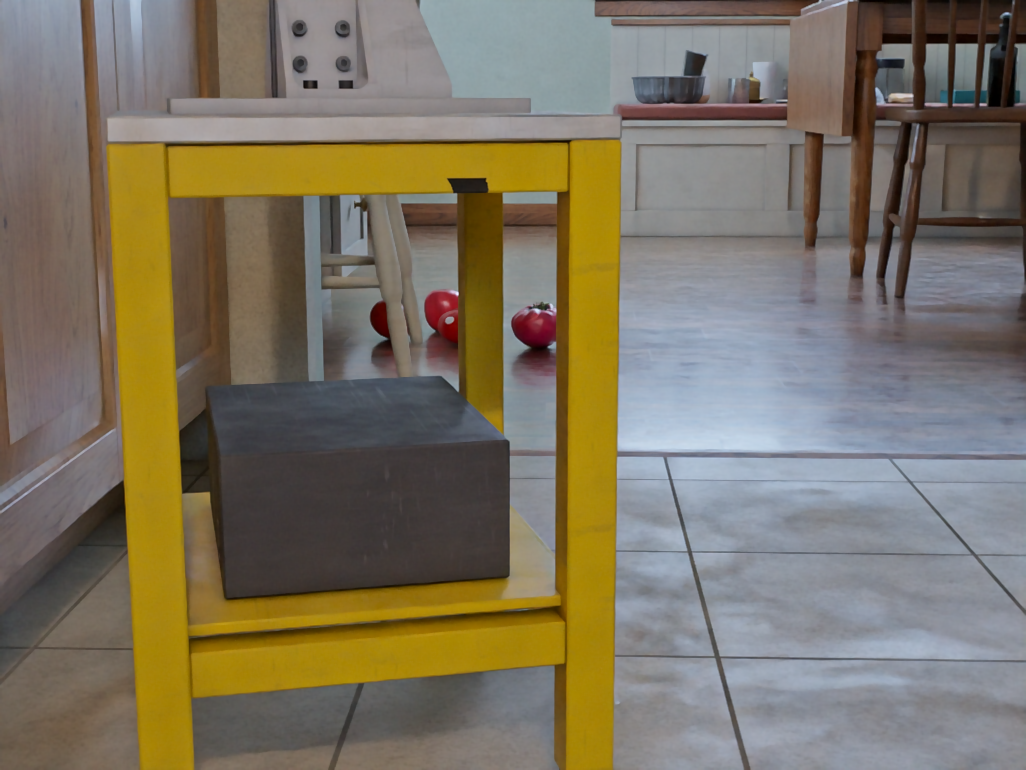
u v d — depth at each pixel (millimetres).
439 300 3041
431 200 5609
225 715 1174
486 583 1029
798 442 2095
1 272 1149
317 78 1027
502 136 918
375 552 1011
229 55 1893
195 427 1991
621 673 1258
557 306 978
